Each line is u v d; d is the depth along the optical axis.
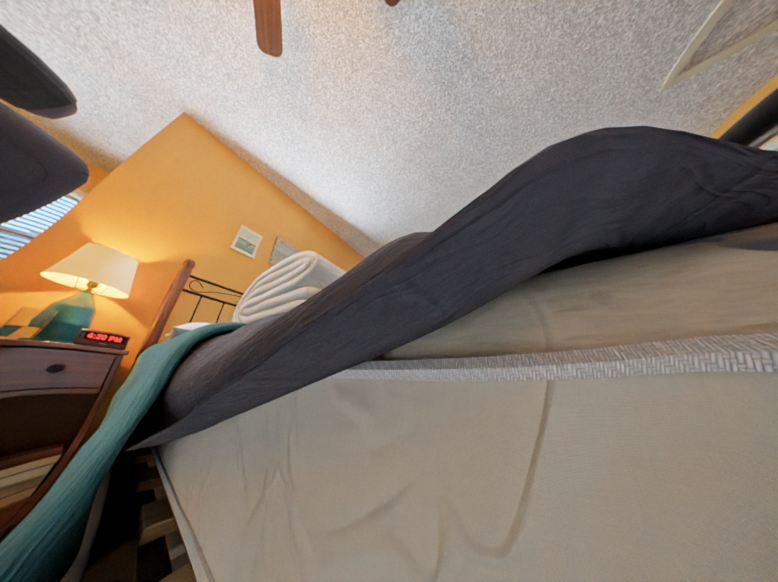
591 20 0.846
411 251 0.052
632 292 0.061
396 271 0.053
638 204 0.061
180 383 0.211
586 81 1.076
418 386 0.086
